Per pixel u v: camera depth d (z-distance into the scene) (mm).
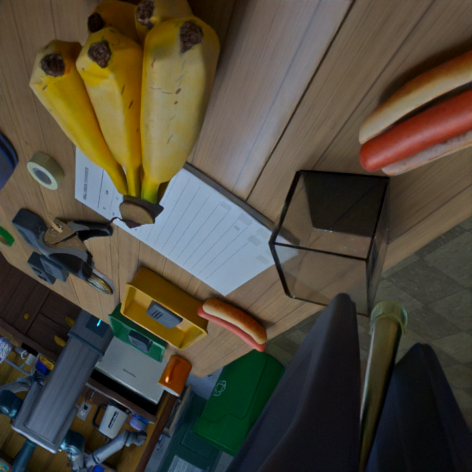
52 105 255
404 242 324
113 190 504
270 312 592
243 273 514
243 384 3040
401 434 52
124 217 308
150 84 205
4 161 547
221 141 343
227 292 591
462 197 254
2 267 2473
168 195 448
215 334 821
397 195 287
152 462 6234
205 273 575
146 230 554
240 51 256
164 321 770
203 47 191
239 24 239
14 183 682
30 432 1808
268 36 236
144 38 232
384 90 224
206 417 3064
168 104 210
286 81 258
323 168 307
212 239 482
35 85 246
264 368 3064
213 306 627
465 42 178
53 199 653
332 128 270
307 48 229
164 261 637
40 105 433
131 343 1155
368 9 191
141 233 571
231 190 396
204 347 950
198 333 736
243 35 244
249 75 269
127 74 226
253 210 401
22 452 1840
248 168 355
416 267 1403
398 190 282
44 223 768
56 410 1764
